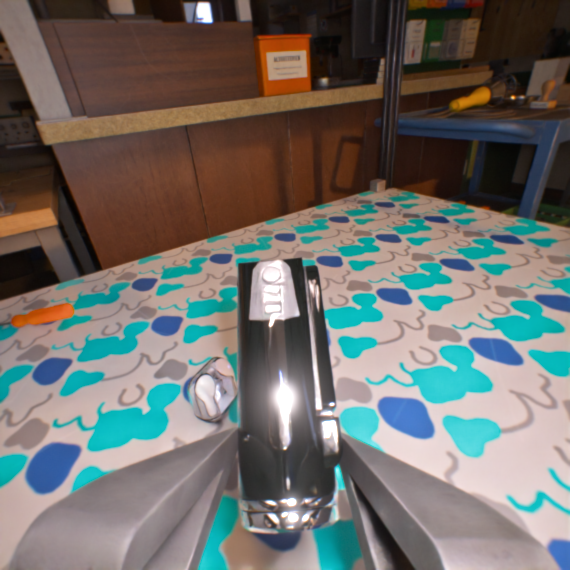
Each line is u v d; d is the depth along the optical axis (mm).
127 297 520
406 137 1211
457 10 1216
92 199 782
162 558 88
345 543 219
